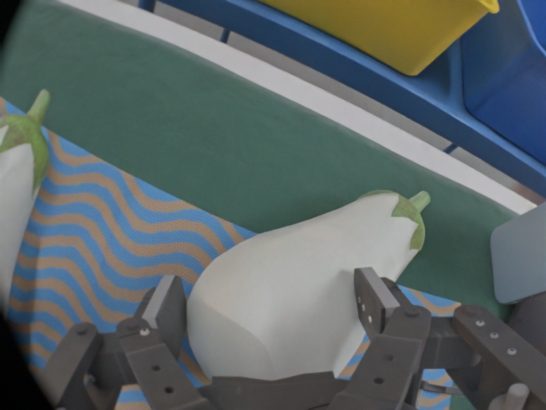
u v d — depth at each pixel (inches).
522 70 14.81
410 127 58.26
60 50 6.83
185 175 7.87
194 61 9.29
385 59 15.90
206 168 8.24
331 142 10.55
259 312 4.49
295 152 9.76
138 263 6.37
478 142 17.04
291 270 5.19
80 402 1.99
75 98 6.79
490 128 18.49
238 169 8.69
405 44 14.97
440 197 11.82
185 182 7.80
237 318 4.40
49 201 5.54
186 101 8.65
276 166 9.28
